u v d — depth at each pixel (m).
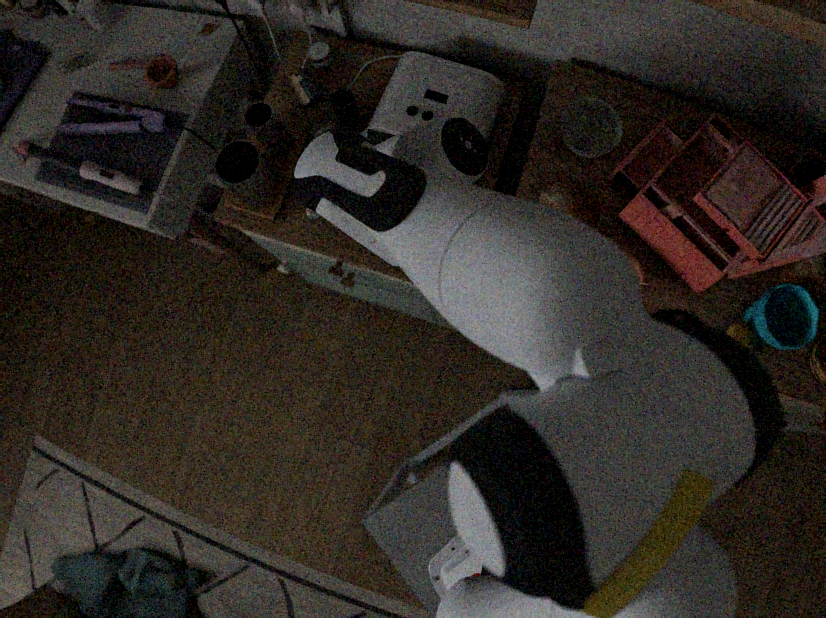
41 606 1.506
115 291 1.795
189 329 1.748
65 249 1.843
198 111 1.038
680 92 0.873
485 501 0.258
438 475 0.868
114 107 1.018
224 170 0.910
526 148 1.307
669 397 0.278
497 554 0.259
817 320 0.699
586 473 0.255
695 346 0.304
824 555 1.453
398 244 0.419
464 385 1.649
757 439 0.283
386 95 0.923
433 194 0.411
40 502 1.678
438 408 1.643
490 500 0.256
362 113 1.004
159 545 1.623
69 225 1.859
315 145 0.564
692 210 0.777
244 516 1.627
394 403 1.656
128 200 1.011
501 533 0.251
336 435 1.652
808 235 0.589
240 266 1.771
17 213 1.893
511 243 0.323
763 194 0.669
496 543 0.257
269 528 1.615
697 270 0.728
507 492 0.252
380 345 1.690
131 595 1.580
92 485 1.675
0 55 1.116
